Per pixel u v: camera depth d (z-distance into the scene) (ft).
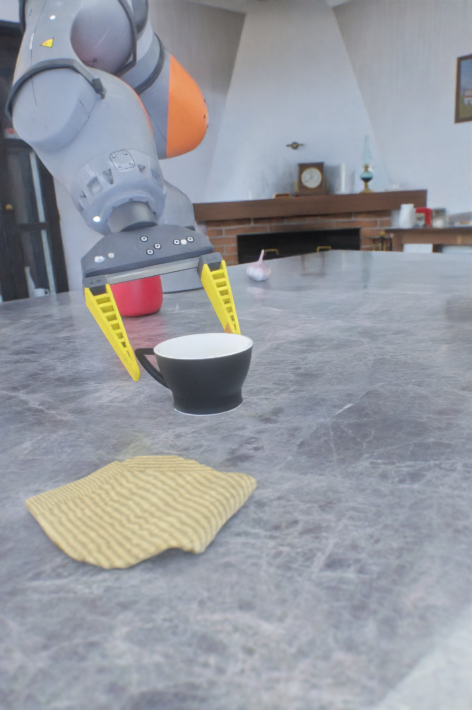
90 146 1.886
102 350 2.393
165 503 1.045
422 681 0.687
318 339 2.357
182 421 1.557
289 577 0.890
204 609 0.832
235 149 14.114
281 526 1.030
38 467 1.329
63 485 1.234
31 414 1.683
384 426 1.442
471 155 12.248
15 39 9.241
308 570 0.904
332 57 13.968
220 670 0.722
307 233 15.679
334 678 0.699
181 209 3.874
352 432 1.417
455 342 2.184
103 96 1.893
